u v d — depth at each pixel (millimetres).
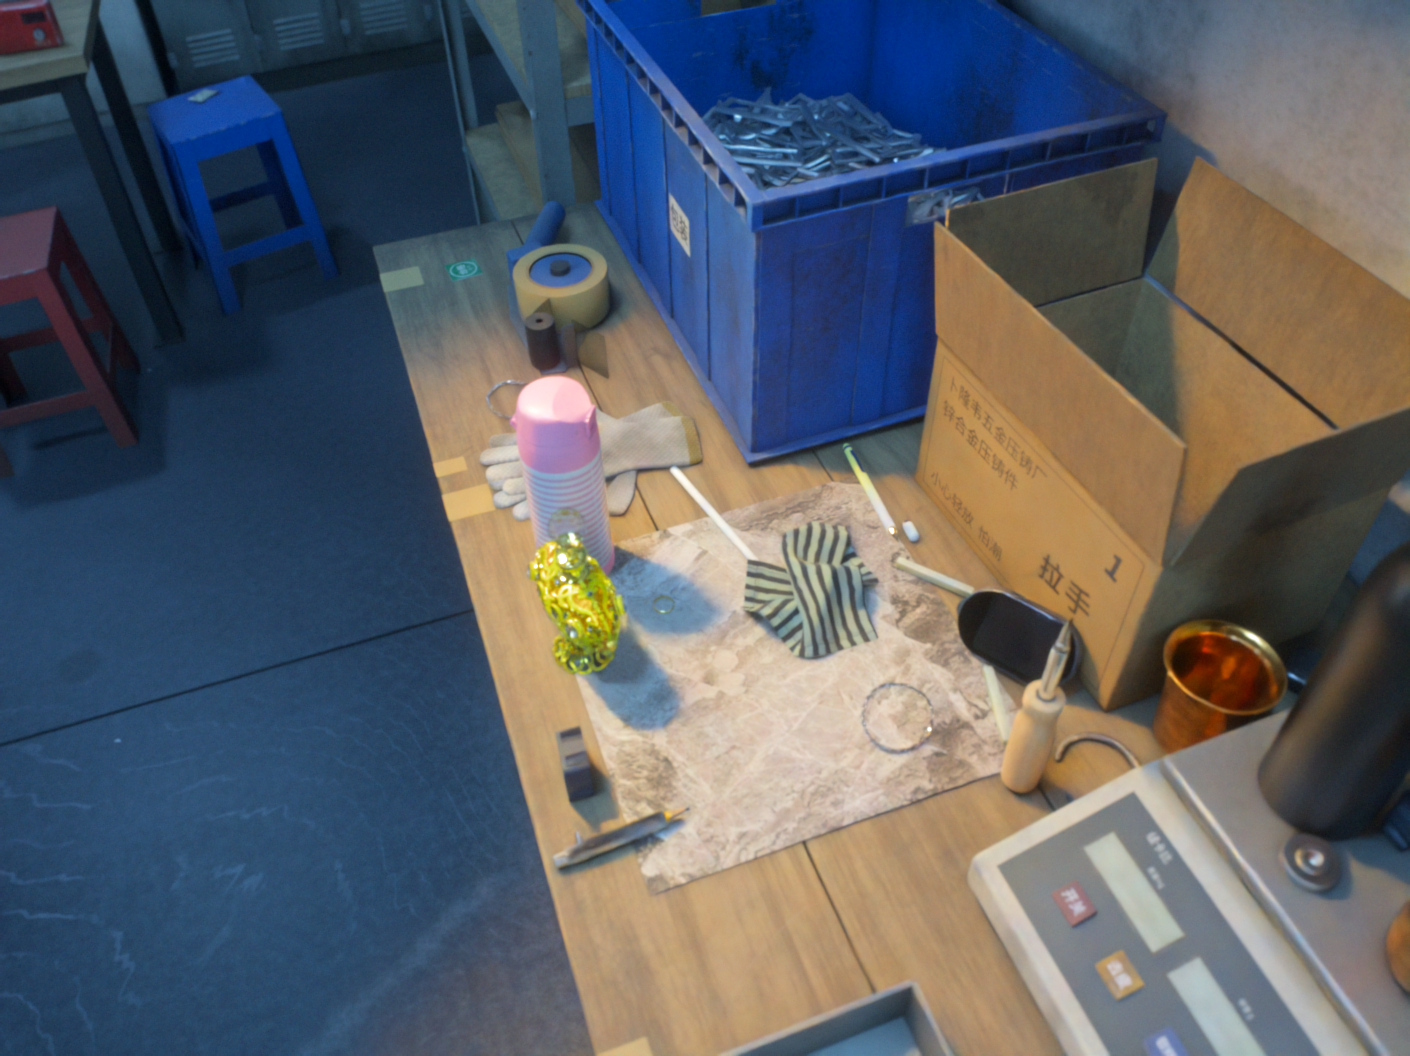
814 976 725
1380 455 736
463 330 1265
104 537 2289
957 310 882
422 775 1853
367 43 3829
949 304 892
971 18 1193
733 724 864
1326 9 836
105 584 2193
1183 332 964
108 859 1761
